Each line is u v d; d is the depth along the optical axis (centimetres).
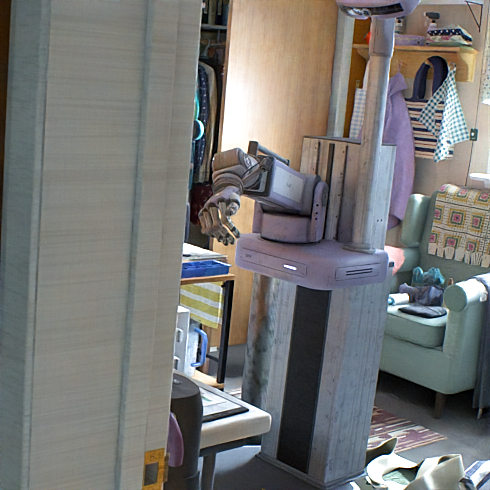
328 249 228.5
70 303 90.9
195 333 496.3
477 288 369.0
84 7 84.0
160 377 100.1
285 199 215.5
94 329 93.3
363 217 226.7
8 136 88.3
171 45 89.4
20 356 90.6
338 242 240.8
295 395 259.0
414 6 206.7
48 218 87.1
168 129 91.5
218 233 175.5
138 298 94.3
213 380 285.5
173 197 95.3
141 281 94.0
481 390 380.2
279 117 455.9
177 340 268.4
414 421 379.5
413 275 414.9
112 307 94.0
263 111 448.7
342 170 238.4
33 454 92.5
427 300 401.7
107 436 97.6
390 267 247.8
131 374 96.1
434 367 379.7
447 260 425.6
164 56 89.2
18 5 84.7
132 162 91.3
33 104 84.6
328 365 248.0
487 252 408.0
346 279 222.7
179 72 92.0
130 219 92.7
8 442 94.0
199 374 290.6
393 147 240.6
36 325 89.1
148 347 96.6
